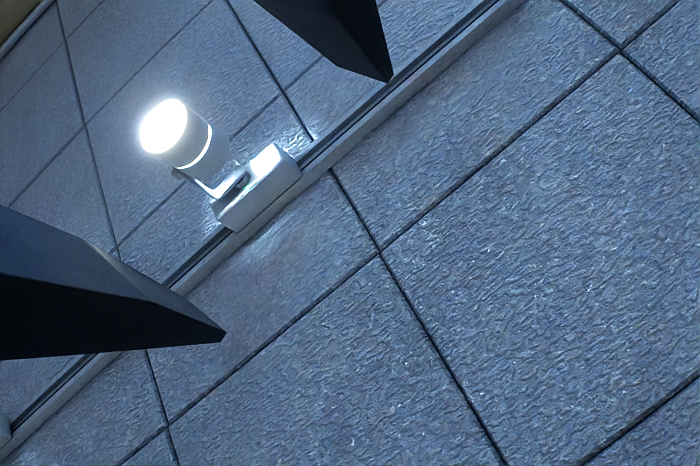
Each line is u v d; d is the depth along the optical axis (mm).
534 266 724
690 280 632
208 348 919
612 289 670
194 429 878
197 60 1194
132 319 82
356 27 88
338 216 890
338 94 976
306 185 934
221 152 842
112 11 1447
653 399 609
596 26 798
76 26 1516
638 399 616
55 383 1036
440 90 883
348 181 904
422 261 799
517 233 750
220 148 840
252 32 1141
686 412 589
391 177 870
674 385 603
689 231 650
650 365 622
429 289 780
